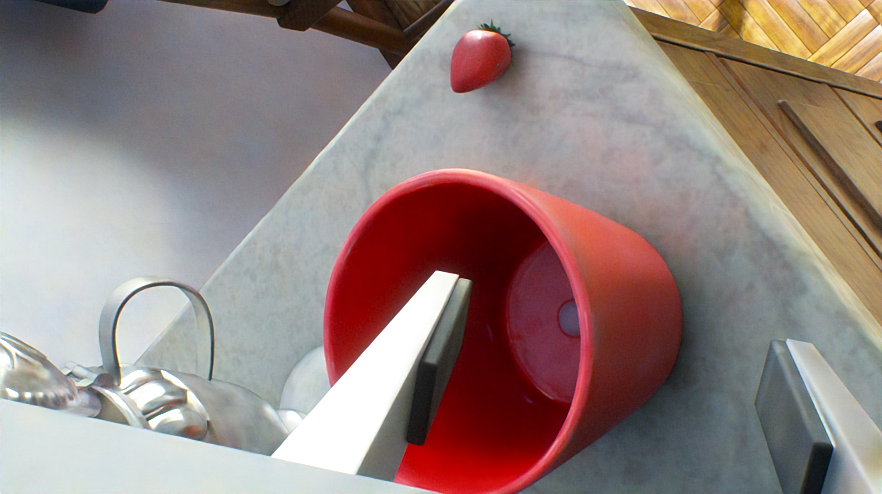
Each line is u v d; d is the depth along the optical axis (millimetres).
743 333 395
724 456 401
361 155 500
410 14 1578
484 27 442
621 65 421
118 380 388
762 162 484
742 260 395
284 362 534
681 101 409
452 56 440
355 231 377
